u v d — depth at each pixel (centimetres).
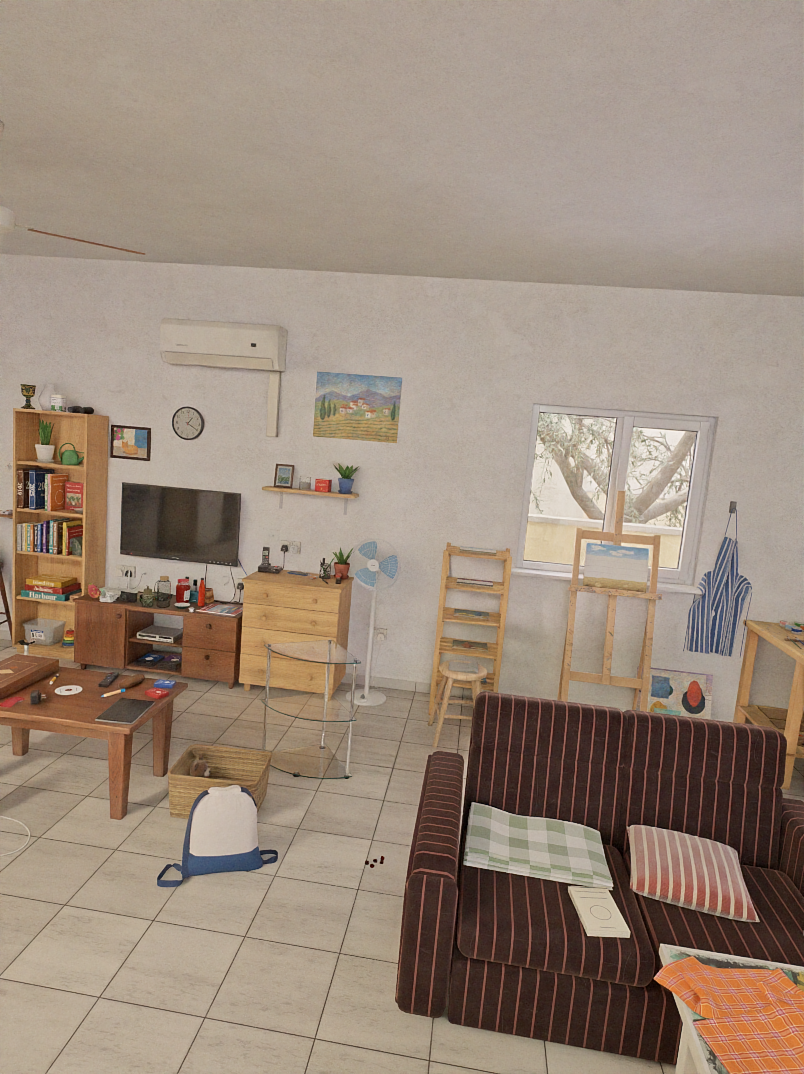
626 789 256.1
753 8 163.0
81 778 333.4
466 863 226.9
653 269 389.5
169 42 198.3
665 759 254.3
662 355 437.1
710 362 433.8
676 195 279.9
